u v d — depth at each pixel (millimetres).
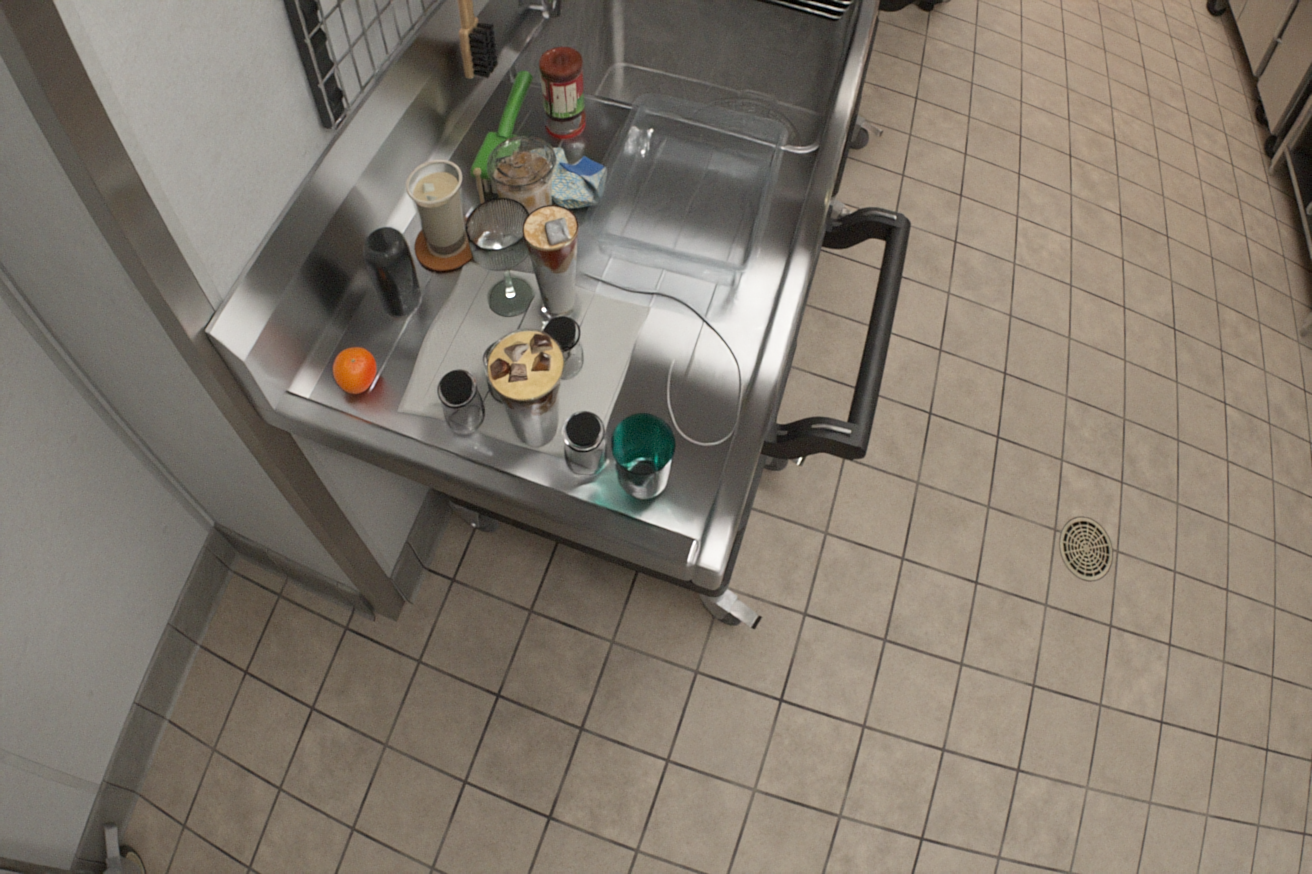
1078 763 1776
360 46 1146
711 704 1873
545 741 1833
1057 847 1685
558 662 1917
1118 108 2872
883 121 2747
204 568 1882
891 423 2204
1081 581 1992
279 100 1008
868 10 1571
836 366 2284
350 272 1241
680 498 1113
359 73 1170
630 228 1321
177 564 1783
